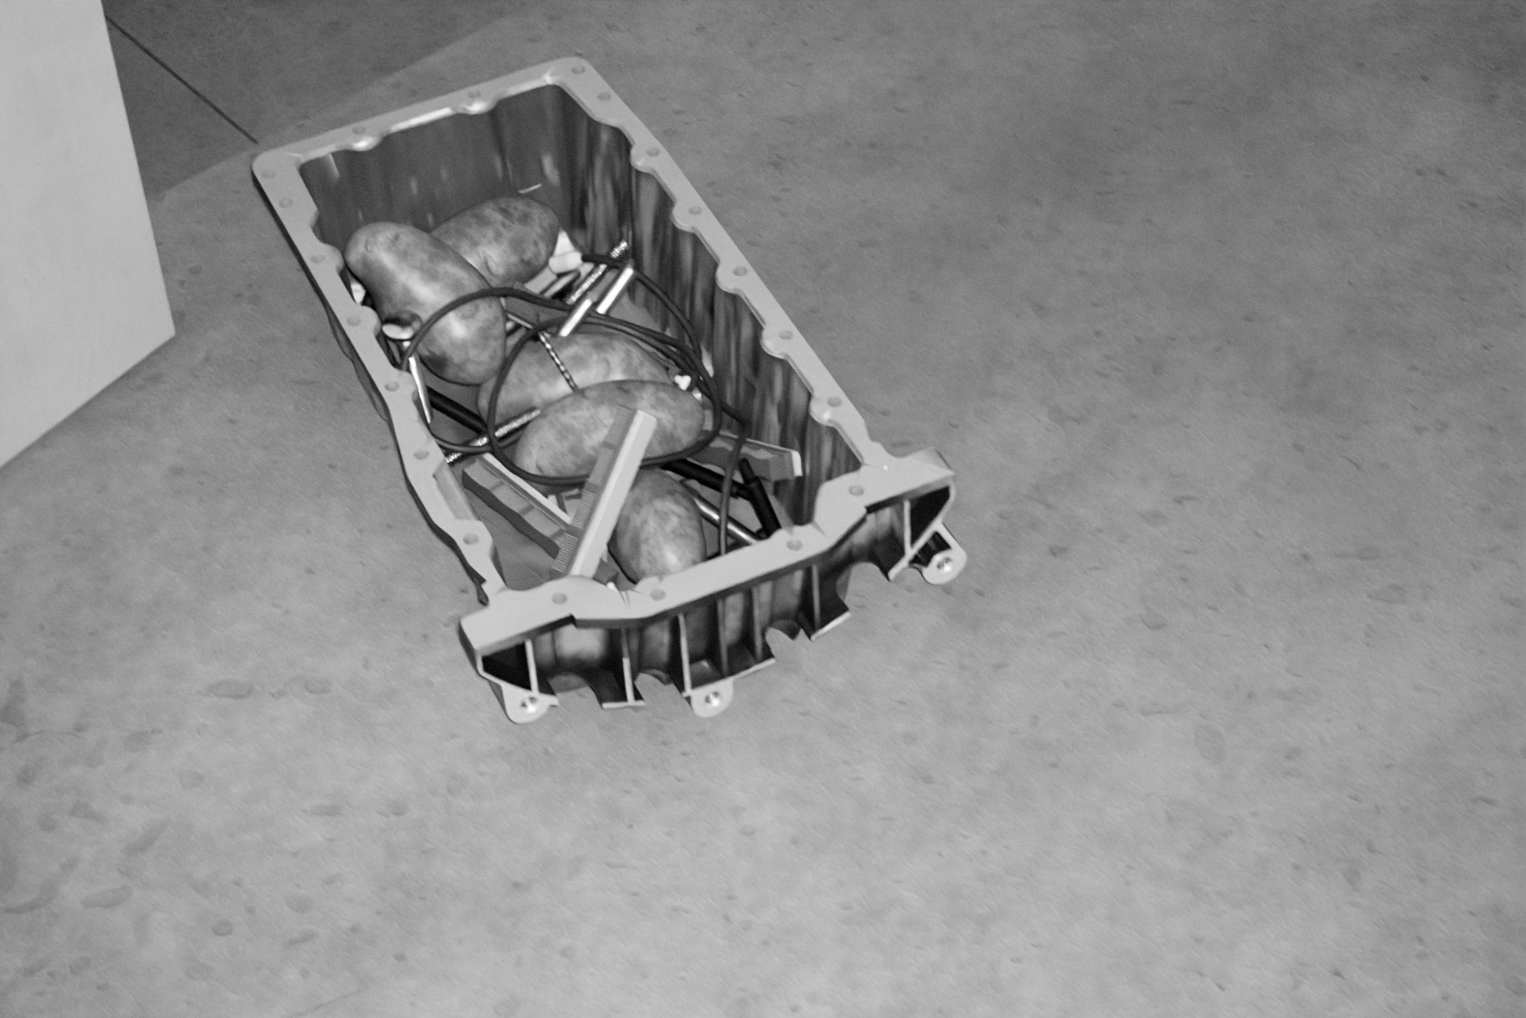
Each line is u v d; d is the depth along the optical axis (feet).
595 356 6.002
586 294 6.045
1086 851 5.400
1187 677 5.664
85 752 5.667
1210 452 6.059
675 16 7.110
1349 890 5.316
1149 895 5.329
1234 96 6.812
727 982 5.246
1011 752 5.562
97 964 5.335
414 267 5.921
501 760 5.606
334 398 6.285
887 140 6.766
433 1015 5.228
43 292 6.048
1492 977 5.178
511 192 6.465
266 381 6.329
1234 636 5.727
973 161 6.702
